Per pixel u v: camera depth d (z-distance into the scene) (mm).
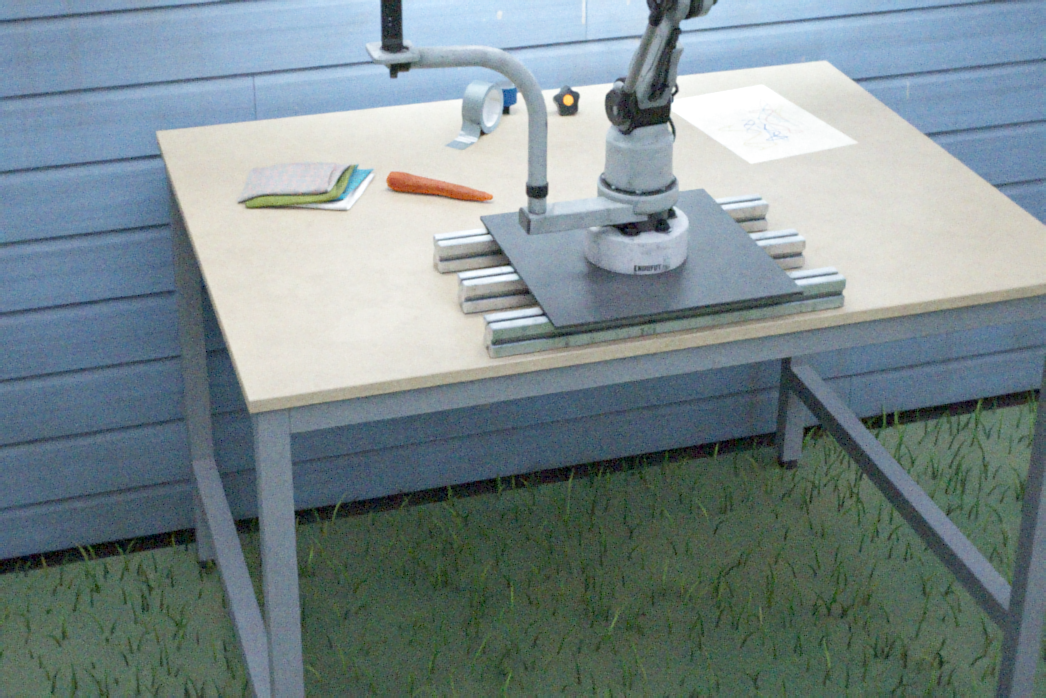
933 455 3641
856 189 2839
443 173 2879
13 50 2941
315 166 2852
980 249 2651
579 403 3558
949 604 3212
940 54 3479
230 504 3412
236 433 3354
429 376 2313
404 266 2583
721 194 2817
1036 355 3862
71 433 3252
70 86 2993
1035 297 2576
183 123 3078
